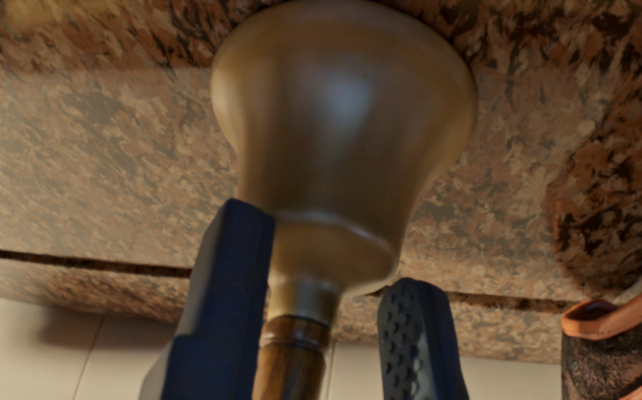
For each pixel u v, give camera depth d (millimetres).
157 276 300
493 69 127
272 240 96
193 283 92
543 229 188
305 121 115
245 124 128
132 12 129
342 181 109
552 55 121
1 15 135
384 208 113
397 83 118
